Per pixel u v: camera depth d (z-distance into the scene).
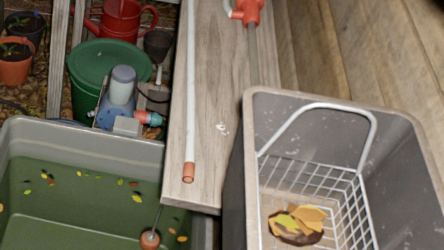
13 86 2.162
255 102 0.505
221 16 1.065
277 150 0.536
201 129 0.847
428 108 0.476
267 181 0.545
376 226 0.485
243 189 0.449
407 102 0.511
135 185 1.279
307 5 0.872
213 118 0.865
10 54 2.107
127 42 1.922
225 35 1.021
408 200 0.451
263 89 0.498
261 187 0.568
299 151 0.530
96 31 2.087
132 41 2.060
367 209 0.477
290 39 0.944
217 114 0.872
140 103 1.477
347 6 0.705
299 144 0.525
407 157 0.468
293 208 0.524
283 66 0.940
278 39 1.007
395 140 0.490
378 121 0.490
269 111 0.509
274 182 0.562
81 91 1.813
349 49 0.671
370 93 0.591
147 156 1.229
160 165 1.240
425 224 0.423
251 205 0.406
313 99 0.491
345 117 0.495
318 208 0.555
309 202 0.560
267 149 0.538
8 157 1.308
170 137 0.834
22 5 2.562
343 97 0.663
